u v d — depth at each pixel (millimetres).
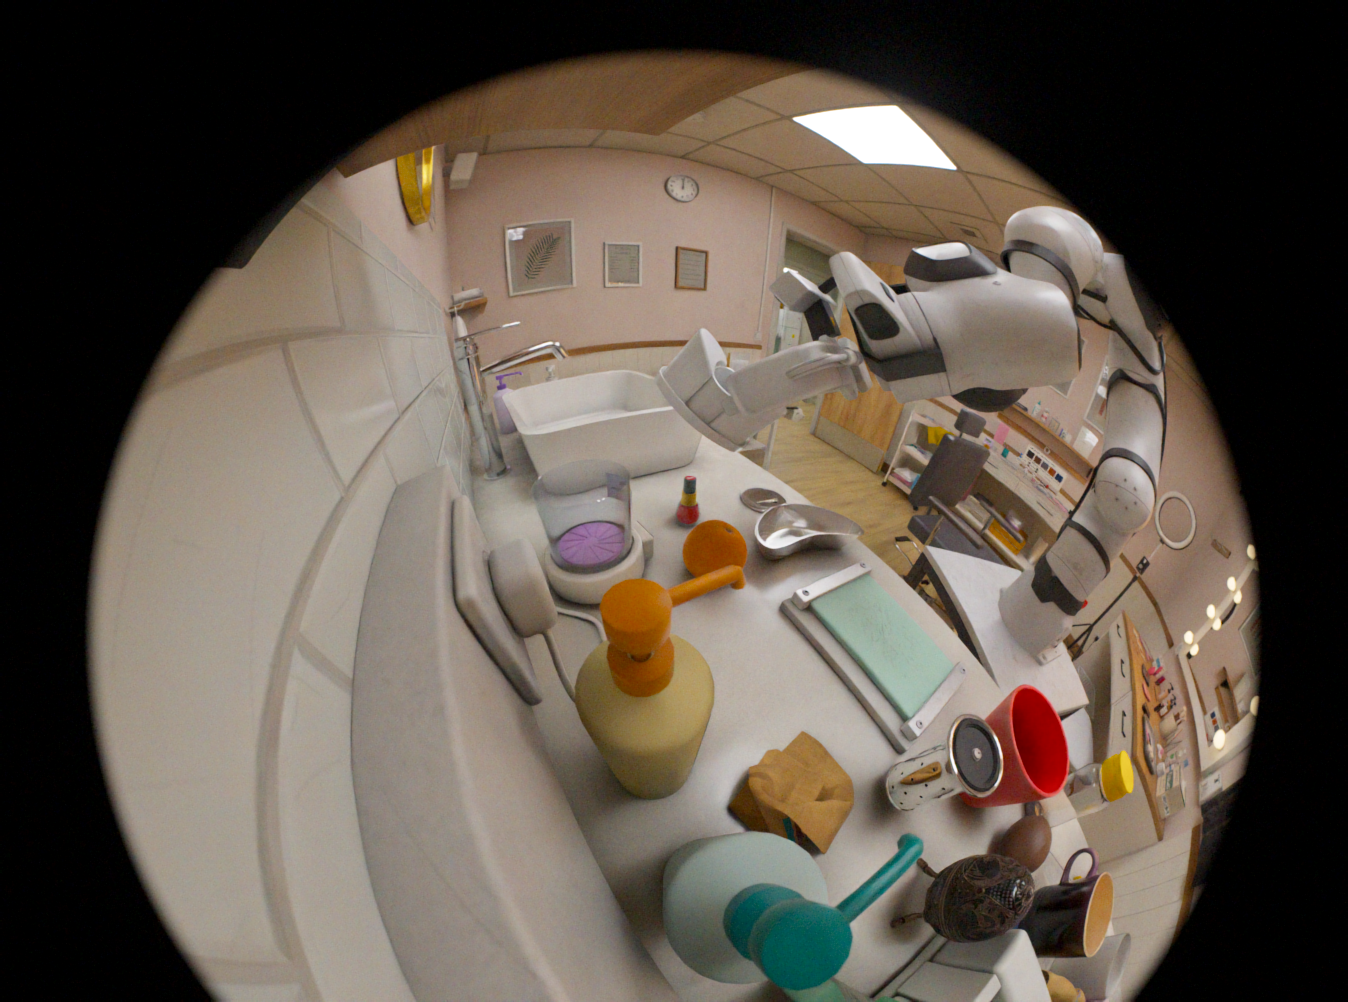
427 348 256
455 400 499
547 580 366
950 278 81
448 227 511
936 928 119
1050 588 304
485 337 1210
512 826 65
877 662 286
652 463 498
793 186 702
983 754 148
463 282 861
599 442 416
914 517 1222
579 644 316
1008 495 1635
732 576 113
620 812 227
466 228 575
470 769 60
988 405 169
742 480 519
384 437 125
